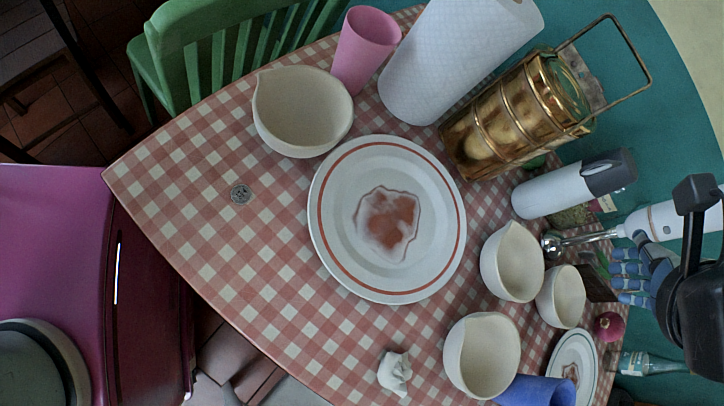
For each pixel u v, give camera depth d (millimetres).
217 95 292
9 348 128
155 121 823
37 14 323
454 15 254
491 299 417
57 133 609
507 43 263
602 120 525
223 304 248
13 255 195
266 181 301
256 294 267
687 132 411
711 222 249
